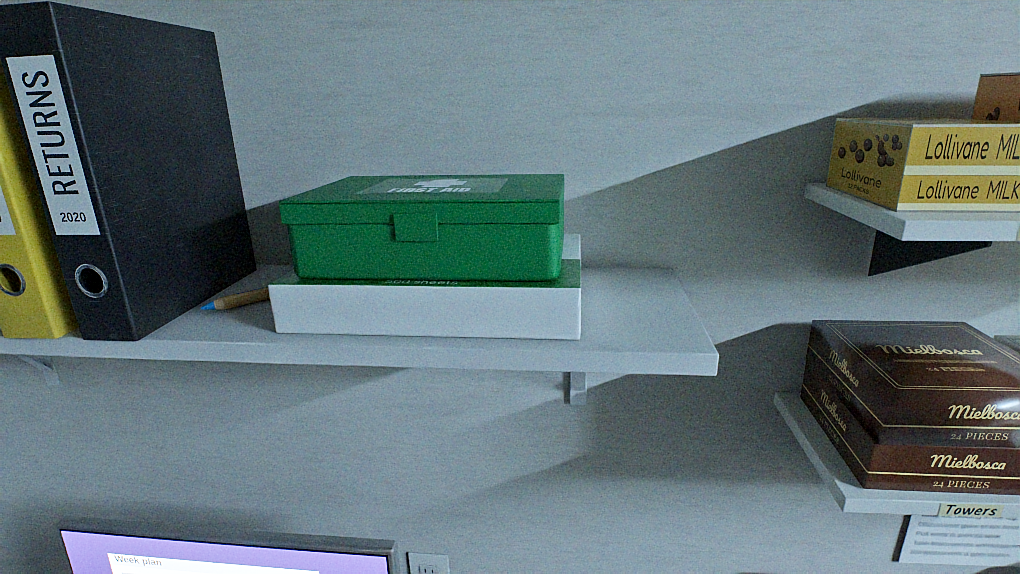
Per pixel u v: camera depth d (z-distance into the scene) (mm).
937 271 689
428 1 646
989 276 684
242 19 674
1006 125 459
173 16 681
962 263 683
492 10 643
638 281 666
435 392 822
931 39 606
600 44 643
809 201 677
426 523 908
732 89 645
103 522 757
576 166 692
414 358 506
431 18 652
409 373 816
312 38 673
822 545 844
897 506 552
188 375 859
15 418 927
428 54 666
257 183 742
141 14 684
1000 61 605
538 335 510
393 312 517
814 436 659
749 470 813
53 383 884
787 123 651
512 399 813
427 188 551
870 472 559
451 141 698
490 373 802
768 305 727
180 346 528
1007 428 527
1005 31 595
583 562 902
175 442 906
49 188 482
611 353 485
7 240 505
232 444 895
